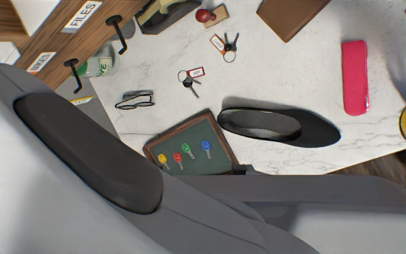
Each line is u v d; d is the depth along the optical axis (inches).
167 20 29.53
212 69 29.96
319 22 24.25
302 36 25.13
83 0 10.96
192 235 2.14
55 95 2.58
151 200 2.16
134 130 37.21
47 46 12.80
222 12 27.34
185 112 32.80
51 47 13.02
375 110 23.78
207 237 2.20
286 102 27.10
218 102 30.51
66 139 2.17
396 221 4.44
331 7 23.59
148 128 36.00
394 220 4.45
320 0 23.21
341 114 25.08
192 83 31.48
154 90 34.18
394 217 4.47
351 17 23.09
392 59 22.44
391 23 21.95
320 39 24.51
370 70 23.30
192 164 33.58
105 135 2.69
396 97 22.88
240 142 30.36
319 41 24.58
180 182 2.91
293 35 24.95
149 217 2.06
